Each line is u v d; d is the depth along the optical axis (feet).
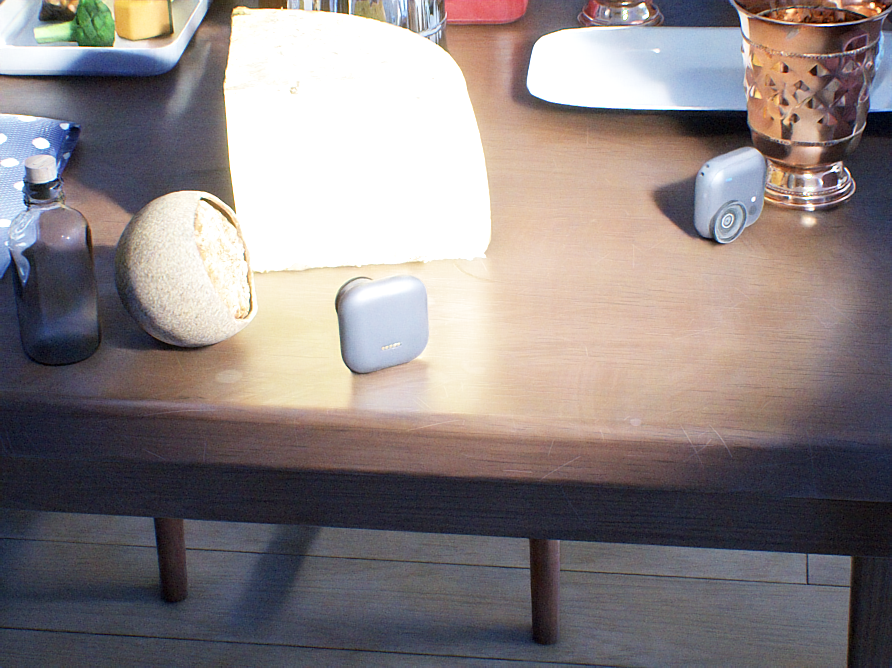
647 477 3.302
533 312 3.610
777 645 6.888
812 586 7.167
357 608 7.128
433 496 3.678
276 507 3.734
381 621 7.060
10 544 7.518
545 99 4.283
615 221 3.911
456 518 3.692
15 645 7.001
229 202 4.029
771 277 3.699
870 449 3.230
